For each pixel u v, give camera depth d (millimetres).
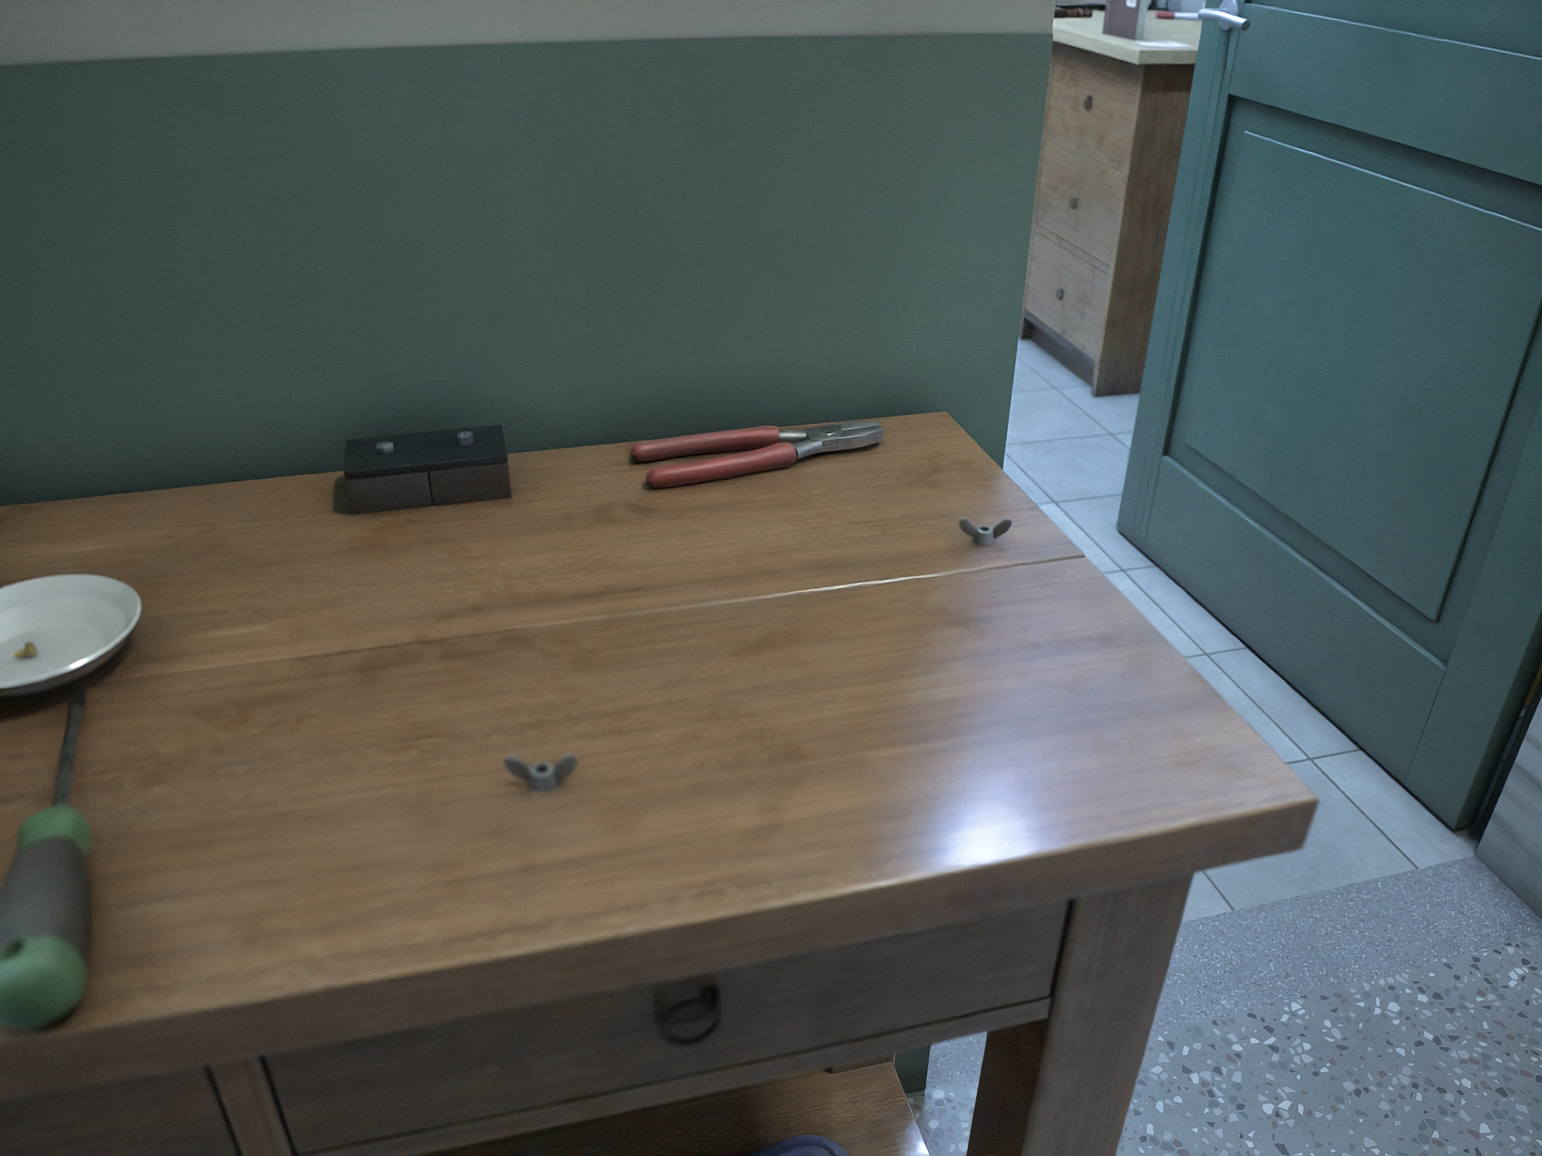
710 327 840
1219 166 2035
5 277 706
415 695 592
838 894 484
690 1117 1085
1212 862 536
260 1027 440
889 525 749
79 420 760
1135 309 3032
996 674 614
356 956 451
